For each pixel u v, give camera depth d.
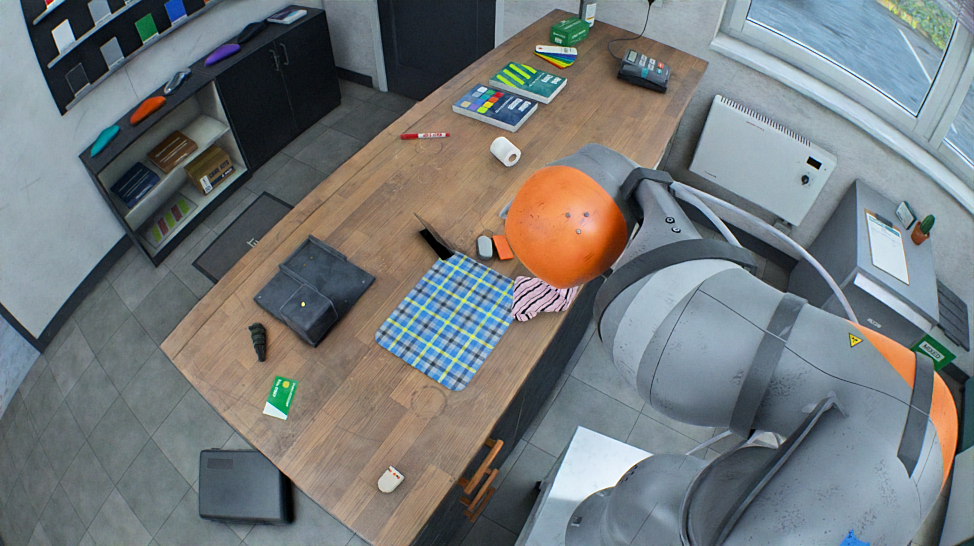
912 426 0.186
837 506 0.181
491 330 0.967
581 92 1.484
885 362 0.234
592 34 1.762
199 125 2.256
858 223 1.479
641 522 0.554
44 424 1.545
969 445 1.381
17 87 1.129
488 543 1.504
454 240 1.104
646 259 0.359
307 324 0.881
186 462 1.587
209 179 2.343
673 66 1.645
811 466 0.211
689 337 0.313
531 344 0.953
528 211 0.458
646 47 1.725
